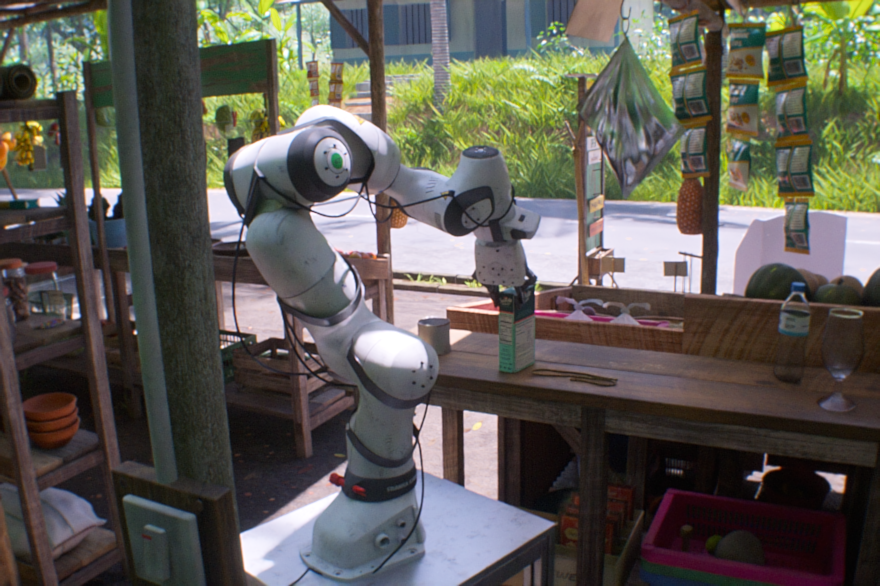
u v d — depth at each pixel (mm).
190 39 540
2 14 4890
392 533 1300
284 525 1423
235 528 580
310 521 1437
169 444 578
